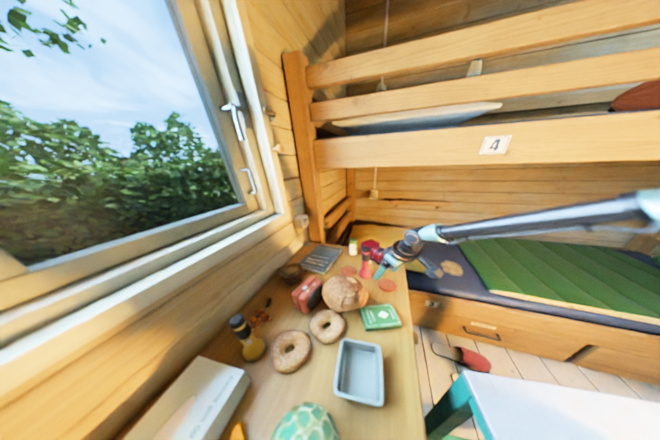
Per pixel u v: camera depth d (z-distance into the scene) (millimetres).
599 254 1074
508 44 392
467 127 487
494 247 1206
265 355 368
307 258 702
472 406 290
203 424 242
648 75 356
